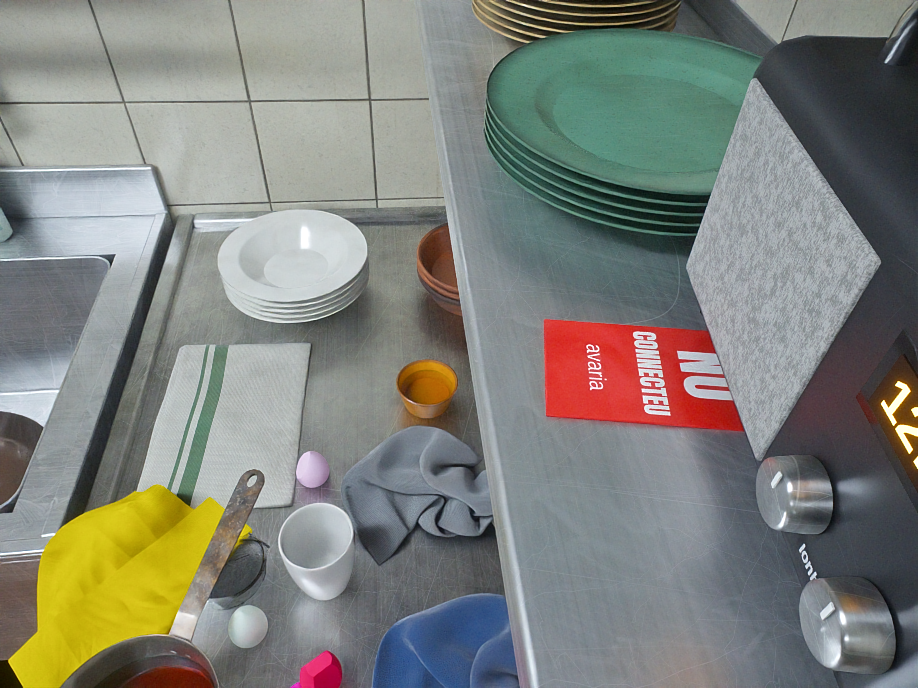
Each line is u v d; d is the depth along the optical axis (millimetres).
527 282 413
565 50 538
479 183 487
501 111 459
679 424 338
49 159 1201
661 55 543
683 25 707
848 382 230
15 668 729
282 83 1148
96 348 1040
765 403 284
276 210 1322
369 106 1194
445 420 992
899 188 219
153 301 1126
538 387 354
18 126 1155
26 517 840
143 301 1136
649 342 378
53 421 942
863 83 262
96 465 931
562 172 422
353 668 749
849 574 227
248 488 775
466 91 587
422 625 756
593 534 296
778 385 273
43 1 1025
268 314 1060
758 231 294
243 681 736
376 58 1134
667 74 536
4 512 858
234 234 1143
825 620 212
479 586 818
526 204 471
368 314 1143
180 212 1304
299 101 1175
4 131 1159
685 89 522
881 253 216
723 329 328
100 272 1214
